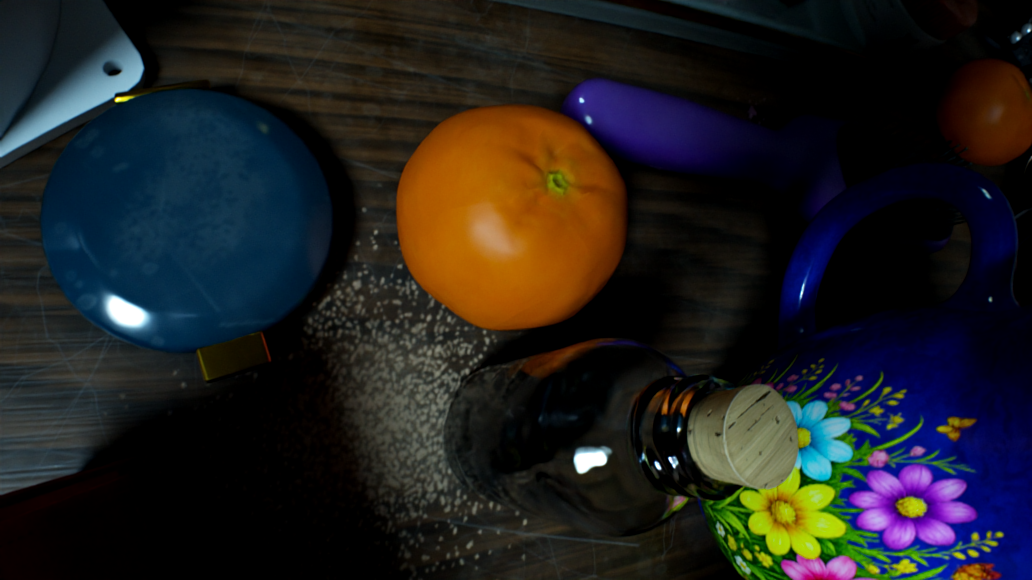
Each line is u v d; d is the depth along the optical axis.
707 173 0.218
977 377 0.111
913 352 0.126
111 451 0.128
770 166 0.223
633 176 0.213
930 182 0.147
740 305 0.222
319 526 0.145
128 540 0.096
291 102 0.165
